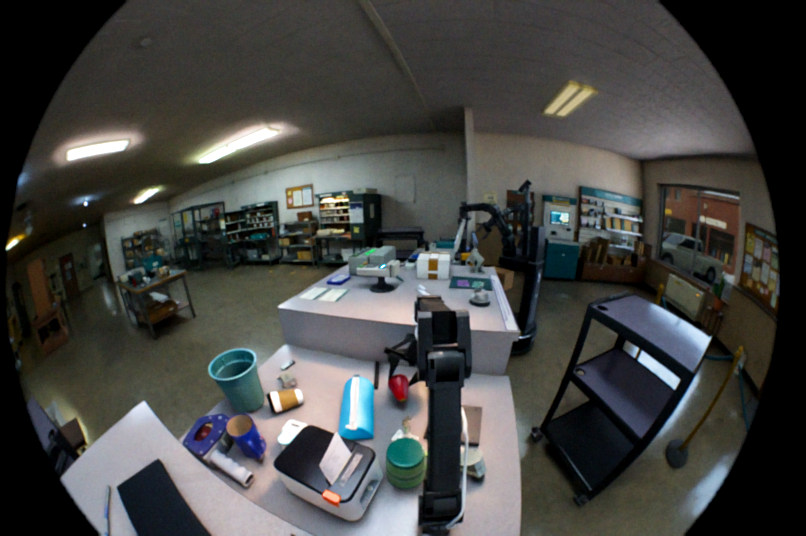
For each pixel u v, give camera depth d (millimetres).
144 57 458
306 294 1066
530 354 2220
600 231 4106
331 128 4019
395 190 5224
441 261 1172
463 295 1002
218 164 4919
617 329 725
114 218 5043
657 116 1163
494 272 1296
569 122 2716
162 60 654
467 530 286
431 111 3323
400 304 941
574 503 688
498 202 4694
